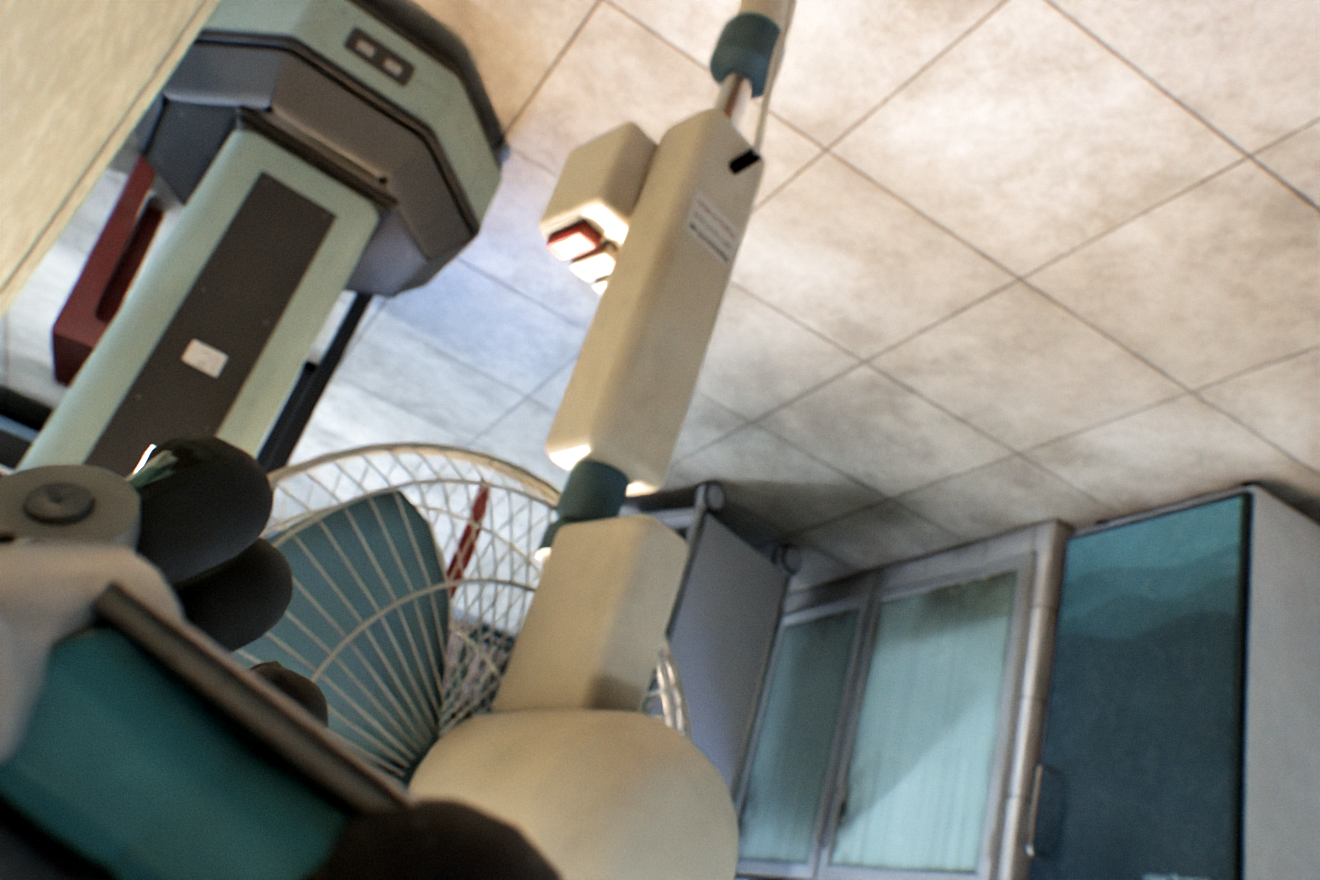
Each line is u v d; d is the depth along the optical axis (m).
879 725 2.625
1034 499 2.425
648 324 0.742
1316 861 1.852
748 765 3.020
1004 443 2.266
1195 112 1.461
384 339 2.645
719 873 0.526
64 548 0.051
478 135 1.788
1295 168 1.495
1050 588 2.392
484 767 0.552
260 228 1.564
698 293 0.782
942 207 1.735
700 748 2.626
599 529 0.660
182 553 0.078
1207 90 1.428
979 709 2.364
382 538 0.656
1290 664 1.978
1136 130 1.510
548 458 2.966
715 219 0.807
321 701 0.098
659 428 0.733
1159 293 1.767
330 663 0.634
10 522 0.071
